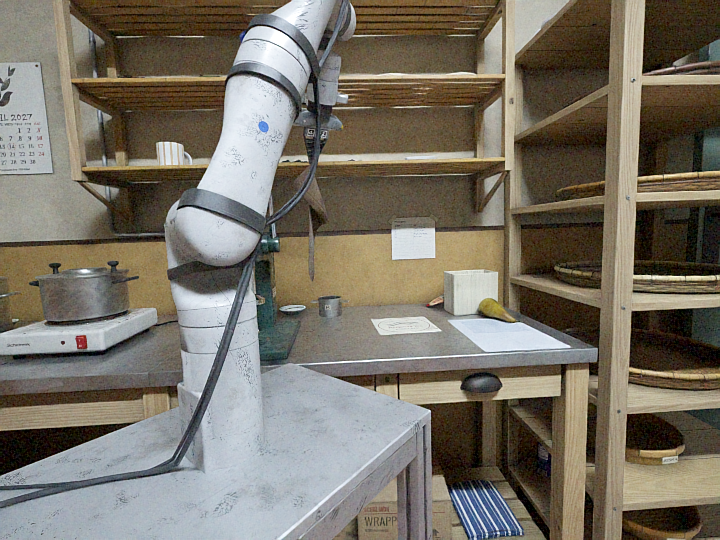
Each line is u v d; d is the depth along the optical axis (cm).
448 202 134.7
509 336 92.5
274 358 80.6
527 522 110.8
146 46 123.3
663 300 84.4
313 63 45.6
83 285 91.6
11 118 122.7
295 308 130.7
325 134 92.4
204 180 37.4
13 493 38.2
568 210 114.2
